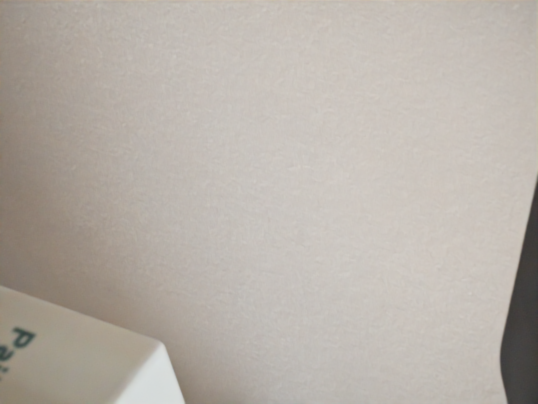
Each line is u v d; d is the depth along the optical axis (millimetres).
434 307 321
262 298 357
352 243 318
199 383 412
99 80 321
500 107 261
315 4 266
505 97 258
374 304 333
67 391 239
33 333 249
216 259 354
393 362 348
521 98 256
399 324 334
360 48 268
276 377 385
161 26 295
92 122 336
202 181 331
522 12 241
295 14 271
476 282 305
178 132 321
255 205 327
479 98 262
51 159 359
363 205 306
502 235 289
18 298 256
